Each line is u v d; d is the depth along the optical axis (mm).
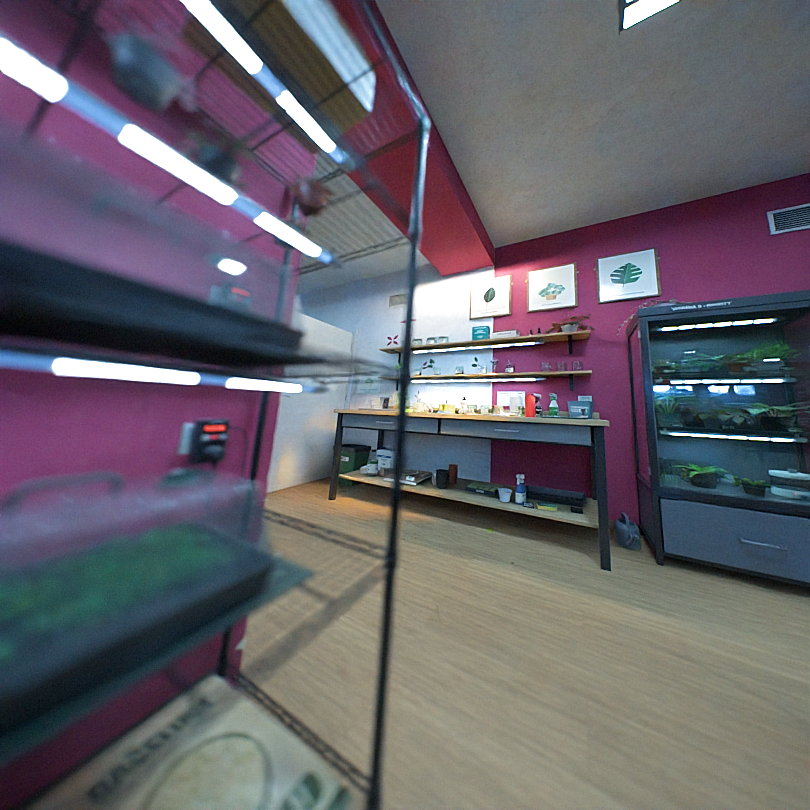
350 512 1898
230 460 686
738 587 1204
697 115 1378
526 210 2064
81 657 227
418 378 2583
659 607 1058
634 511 1763
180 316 226
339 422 2228
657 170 1691
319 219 2248
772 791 542
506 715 660
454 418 1752
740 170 1671
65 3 478
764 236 1710
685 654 850
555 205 2004
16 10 435
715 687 749
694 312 1459
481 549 1453
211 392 654
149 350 409
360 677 740
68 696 224
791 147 1520
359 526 1680
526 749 595
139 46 329
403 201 1781
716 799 527
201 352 409
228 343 256
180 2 623
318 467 2698
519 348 2282
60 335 335
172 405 590
